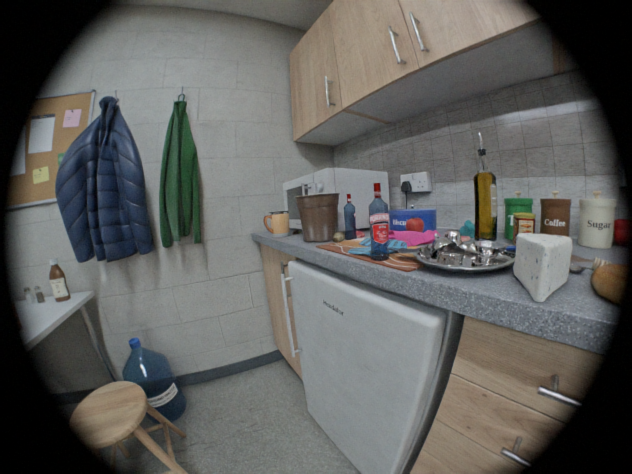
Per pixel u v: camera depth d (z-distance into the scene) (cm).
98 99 63.3
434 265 31.3
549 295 16.2
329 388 59.9
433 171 82.9
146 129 82.0
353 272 44.4
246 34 100.5
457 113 66.7
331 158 143.5
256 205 119.5
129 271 84.1
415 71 50.6
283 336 109.0
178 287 99.0
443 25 36.6
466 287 24.3
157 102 82.4
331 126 103.0
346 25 67.5
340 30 71.4
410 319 31.4
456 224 77.3
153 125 83.7
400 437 33.1
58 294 51.6
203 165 101.6
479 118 59.5
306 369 74.6
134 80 72.2
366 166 118.2
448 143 73.8
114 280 79.3
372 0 52.1
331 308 52.4
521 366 18.2
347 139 127.0
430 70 48.6
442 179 79.8
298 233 98.2
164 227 85.8
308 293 62.6
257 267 122.6
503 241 46.9
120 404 39.4
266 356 127.7
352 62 70.9
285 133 124.4
